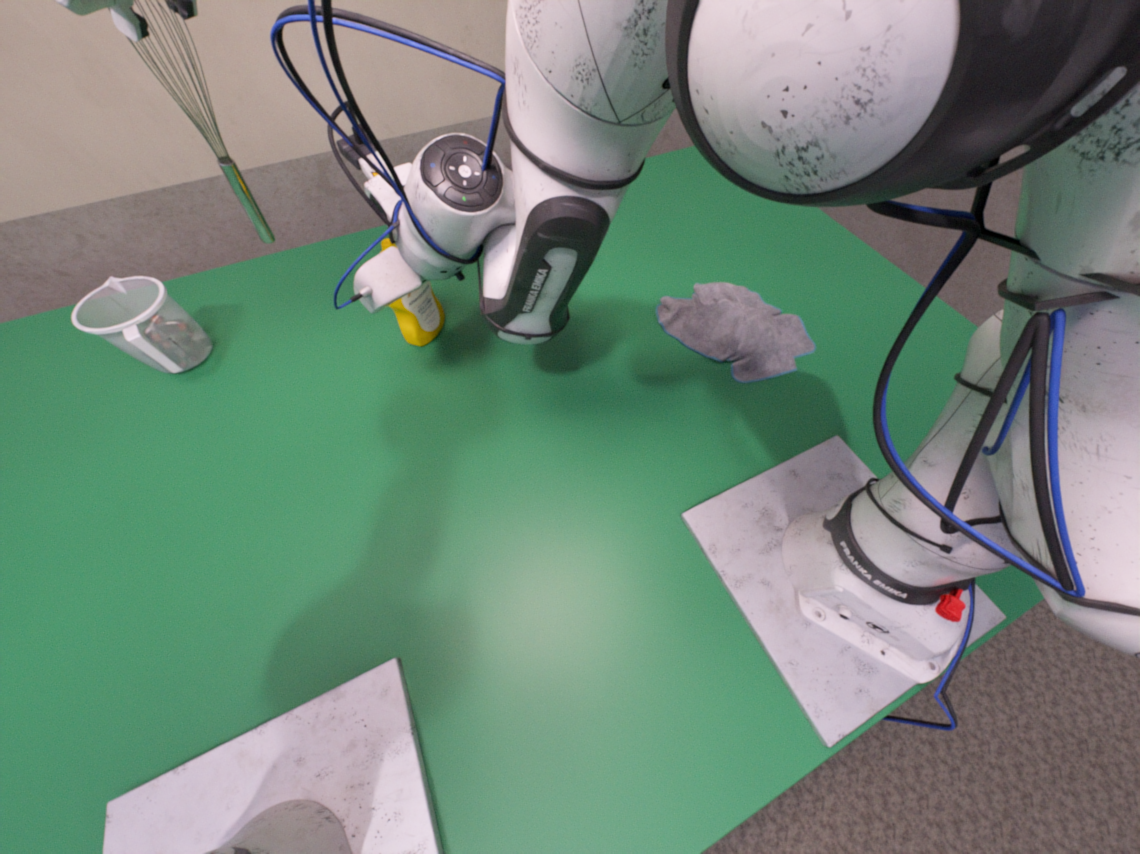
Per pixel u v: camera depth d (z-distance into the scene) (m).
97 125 0.732
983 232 0.191
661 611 0.535
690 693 0.489
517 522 0.596
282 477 0.630
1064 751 1.083
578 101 0.215
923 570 0.375
